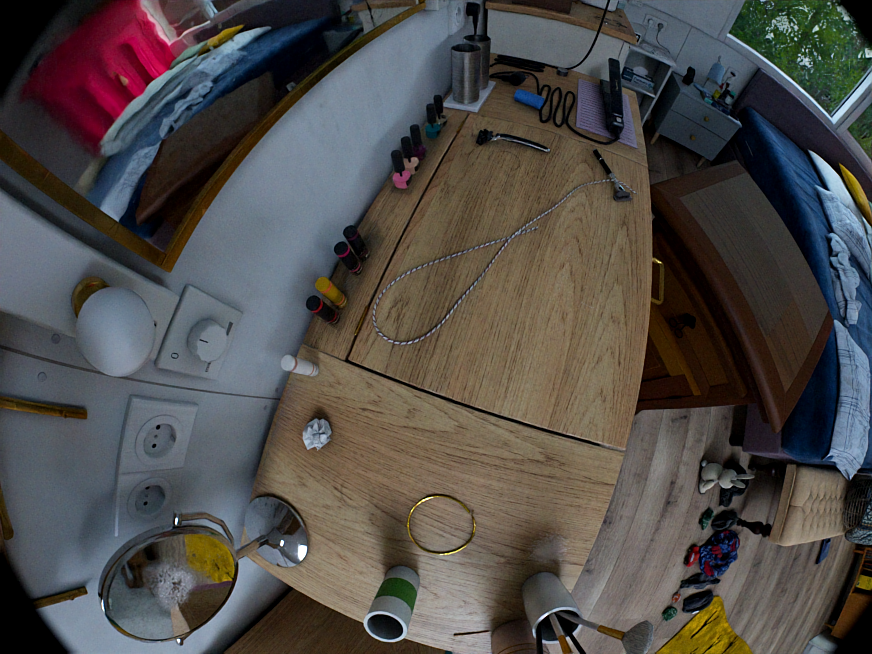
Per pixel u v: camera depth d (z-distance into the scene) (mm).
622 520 892
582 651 150
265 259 275
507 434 333
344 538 296
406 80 389
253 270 263
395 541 296
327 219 362
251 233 243
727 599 640
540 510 302
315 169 298
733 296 391
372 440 336
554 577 258
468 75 437
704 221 442
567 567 274
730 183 481
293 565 274
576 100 529
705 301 489
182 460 194
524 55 611
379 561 287
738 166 506
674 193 463
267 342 319
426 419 342
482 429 336
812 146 761
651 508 894
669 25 850
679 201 456
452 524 301
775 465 708
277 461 328
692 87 1037
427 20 341
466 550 290
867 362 364
